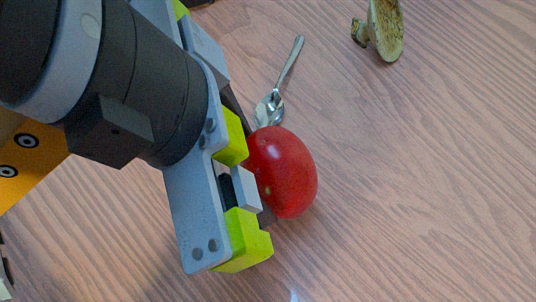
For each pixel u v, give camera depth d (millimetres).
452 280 281
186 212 161
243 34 366
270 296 278
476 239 292
